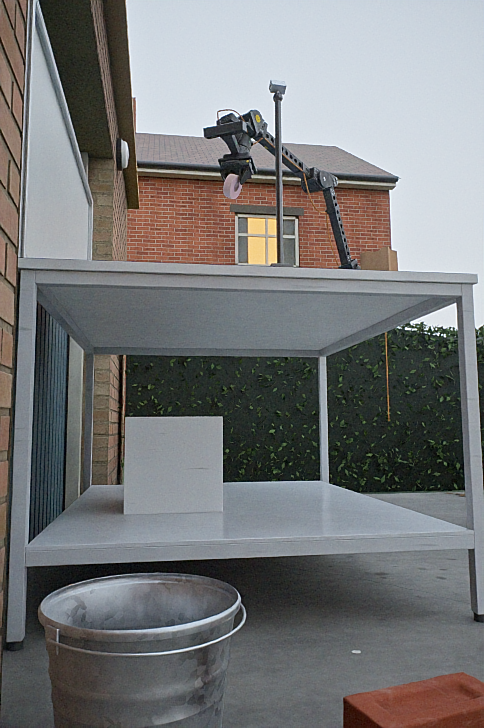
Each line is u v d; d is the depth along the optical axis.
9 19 1.013
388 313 1.987
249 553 1.407
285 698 1.071
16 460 1.351
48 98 1.789
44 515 2.626
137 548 1.369
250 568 2.051
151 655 0.679
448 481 4.482
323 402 2.901
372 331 2.214
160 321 2.112
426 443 4.444
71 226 2.299
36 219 1.631
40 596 1.727
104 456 3.272
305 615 1.539
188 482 1.844
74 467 3.180
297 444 4.287
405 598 1.685
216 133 1.661
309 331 2.356
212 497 1.850
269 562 2.140
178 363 4.212
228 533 1.477
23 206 1.410
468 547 1.491
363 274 1.522
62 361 3.088
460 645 1.323
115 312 1.941
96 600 0.914
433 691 0.823
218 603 0.894
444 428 4.480
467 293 1.572
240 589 1.788
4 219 0.983
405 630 1.422
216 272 1.464
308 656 1.265
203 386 4.238
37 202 1.642
